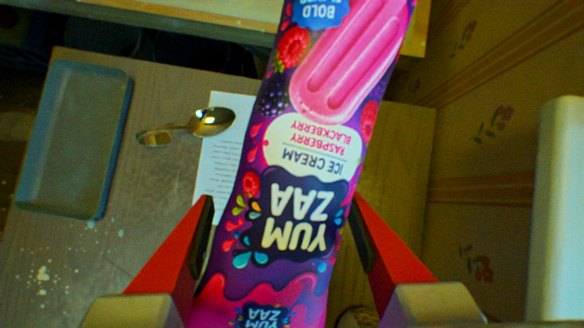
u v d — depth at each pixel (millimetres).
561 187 165
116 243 354
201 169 363
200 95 375
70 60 355
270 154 87
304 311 100
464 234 288
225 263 92
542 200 173
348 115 88
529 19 248
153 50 954
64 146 362
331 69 86
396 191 365
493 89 280
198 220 95
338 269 354
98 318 61
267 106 88
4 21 874
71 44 979
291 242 89
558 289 159
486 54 301
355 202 107
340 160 88
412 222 361
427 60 448
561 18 216
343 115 87
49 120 361
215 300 94
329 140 86
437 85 400
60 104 367
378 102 95
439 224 337
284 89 86
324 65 85
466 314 64
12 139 1169
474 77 315
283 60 87
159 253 81
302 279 94
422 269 78
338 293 351
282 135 86
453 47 373
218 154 366
